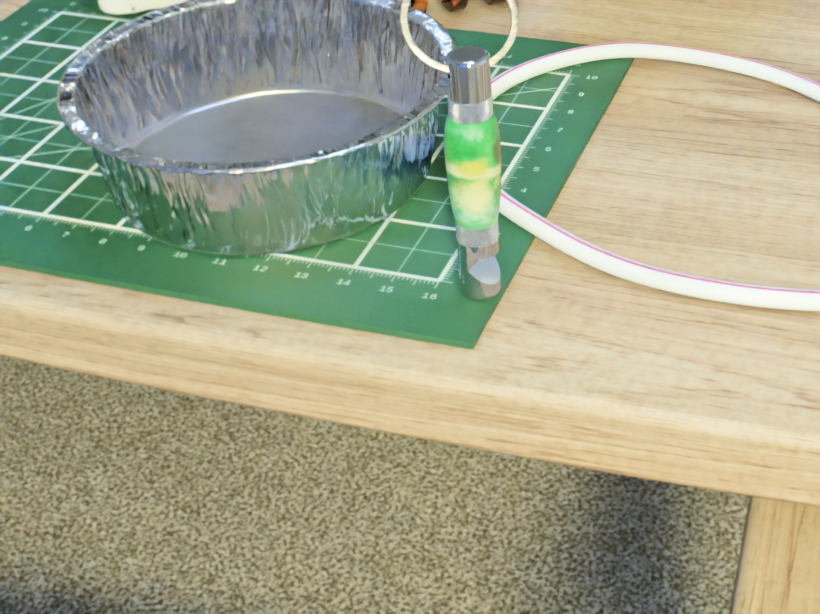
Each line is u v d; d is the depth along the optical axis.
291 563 1.270
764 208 0.454
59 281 0.414
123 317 0.401
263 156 0.472
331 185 0.418
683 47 0.536
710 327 0.401
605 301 0.411
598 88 0.517
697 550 1.294
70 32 0.551
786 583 0.436
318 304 0.404
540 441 0.381
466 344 0.391
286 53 0.507
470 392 0.380
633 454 0.376
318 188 0.416
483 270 0.405
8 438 1.400
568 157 0.476
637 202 0.457
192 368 0.399
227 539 1.293
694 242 0.437
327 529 1.308
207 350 0.395
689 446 0.370
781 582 0.437
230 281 0.412
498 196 0.394
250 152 0.474
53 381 1.480
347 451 1.401
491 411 0.380
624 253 0.432
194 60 0.495
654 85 0.524
